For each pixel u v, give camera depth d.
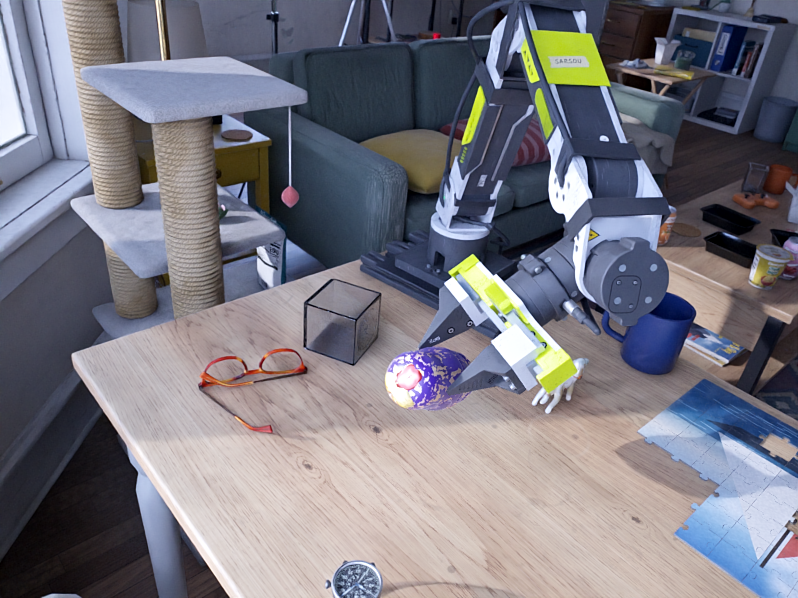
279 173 2.312
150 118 0.883
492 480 0.713
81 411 1.670
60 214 1.406
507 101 0.778
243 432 0.742
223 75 1.054
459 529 0.653
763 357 1.783
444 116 2.737
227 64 1.115
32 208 1.367
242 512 0.647
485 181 0.905
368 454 0.730
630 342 0.906
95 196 1.340
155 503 0.943
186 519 0.636
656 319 0.860
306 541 0.625
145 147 1.931
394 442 0.750
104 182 1.262
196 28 1.806
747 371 1.829
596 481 0.726
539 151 2.455
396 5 5.523
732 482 0.740
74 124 1.566
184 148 0.966
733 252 1.906
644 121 3.068
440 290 0.655
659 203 0.543
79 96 1.187
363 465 0.715
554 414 0.817
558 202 0.588
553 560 0.631
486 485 0.706
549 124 0.604
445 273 1.000
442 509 0.673
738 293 1.778
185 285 1.089
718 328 1.869
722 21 4.696
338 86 2.333
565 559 0.634
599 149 0.564
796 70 4.790
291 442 0.735
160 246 1.181
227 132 2.095
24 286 1.385
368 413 0.788
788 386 2.156
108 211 1.284
